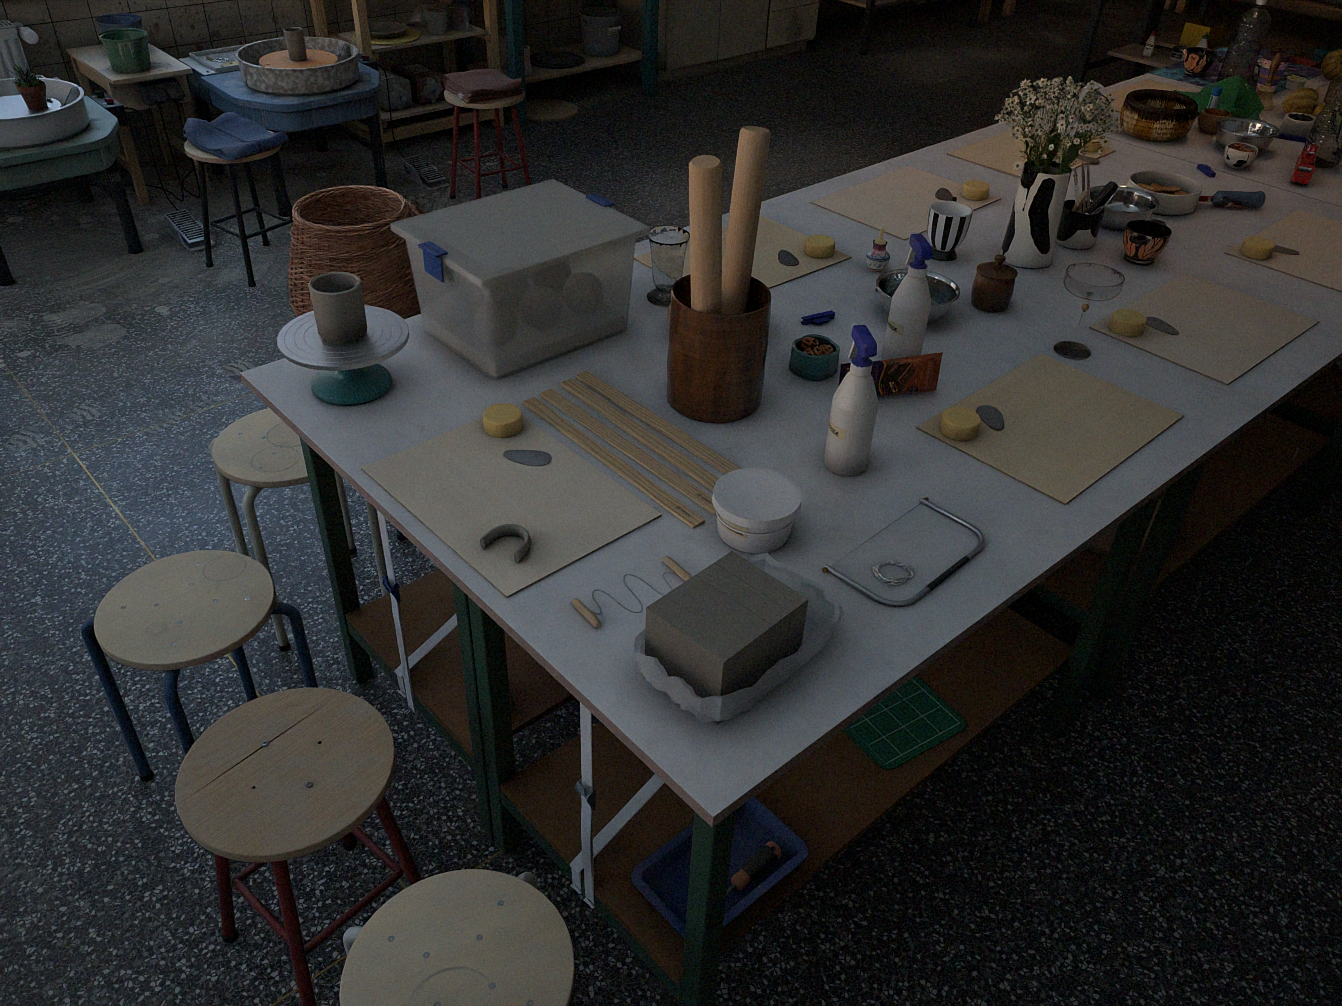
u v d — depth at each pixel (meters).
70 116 3.688
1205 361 2.079
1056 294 2.302
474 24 5.539
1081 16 7.575
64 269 3.963
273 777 1.627
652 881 1.774
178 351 3.523
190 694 2.356
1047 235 2.358
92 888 1.980
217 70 4.348
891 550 1.599
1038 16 7.543
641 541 1.597
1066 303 2.269
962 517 1.669
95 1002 1.814
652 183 4.841
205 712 2.317
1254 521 2.977
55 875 1.999
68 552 2.716
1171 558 2.496
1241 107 3.326
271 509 2.880
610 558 1.564
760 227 2.529
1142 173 2.765
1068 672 2.236
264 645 2.480
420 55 5.423
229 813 1.574
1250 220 2.659
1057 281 2.353
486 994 1.371
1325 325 2.222
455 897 1.477
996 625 2.297
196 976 1.854
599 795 1.914
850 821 1.887
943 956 1.924
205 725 2.288
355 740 1.687
